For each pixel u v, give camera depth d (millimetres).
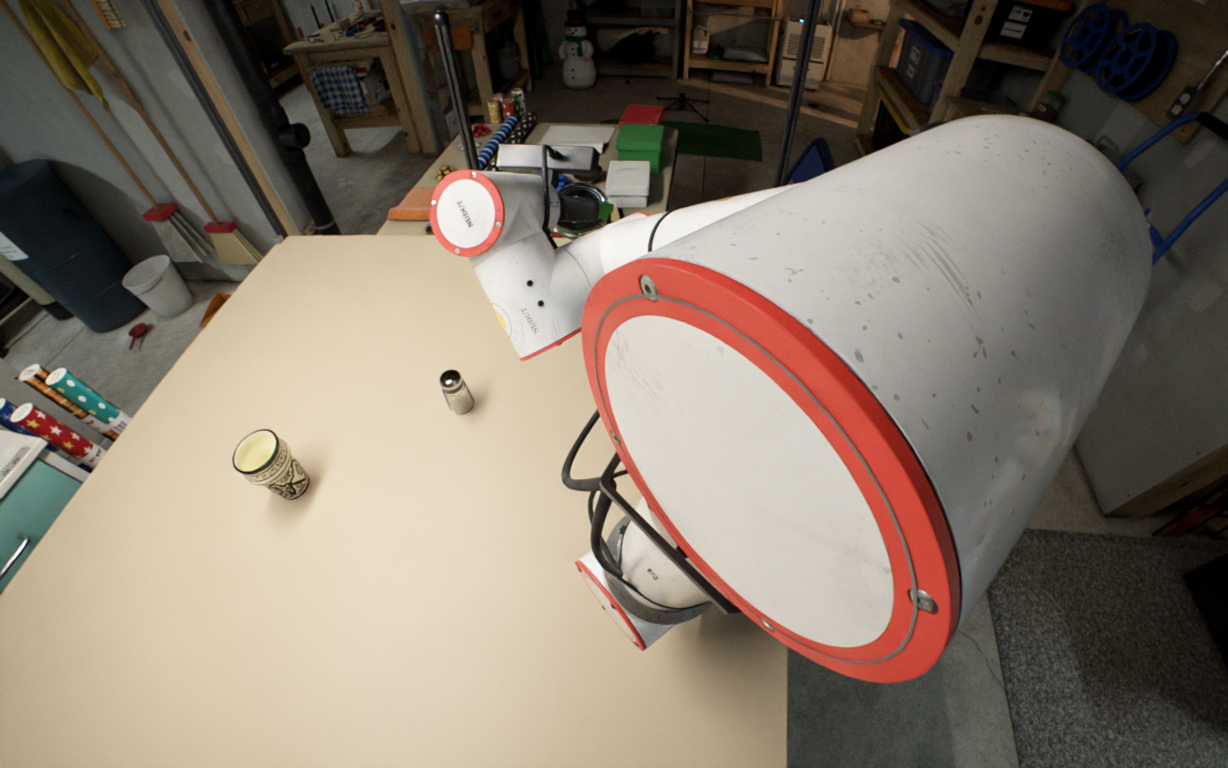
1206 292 1202
